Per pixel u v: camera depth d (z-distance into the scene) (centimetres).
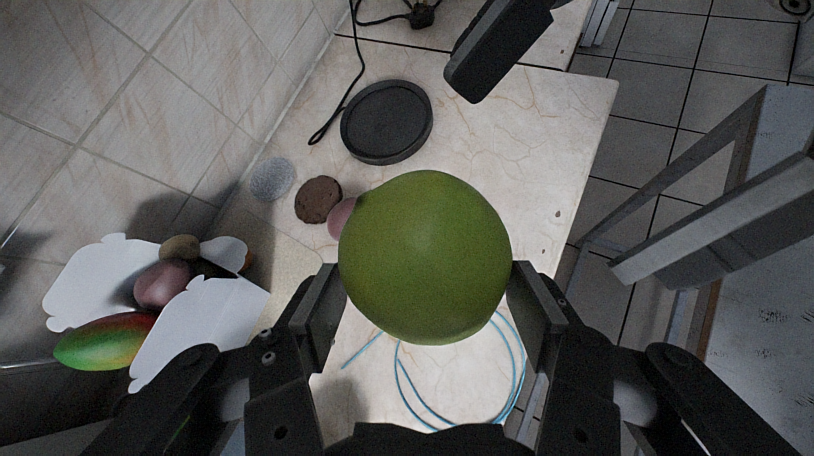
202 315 34.7
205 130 48.6
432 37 58.9
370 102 54.9
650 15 147.6
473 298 9.3
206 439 7.5
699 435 5.8
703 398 6.1
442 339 10.0
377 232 9.1
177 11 40.1
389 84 55.0
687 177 119.7
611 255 116.6
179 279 36.4
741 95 125.4
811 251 33.5
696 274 6.2
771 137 38.2
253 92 53.8
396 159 50.0
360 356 42.1
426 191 9.4
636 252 6.6
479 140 49.1
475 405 37.1
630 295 110.8
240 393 7.6
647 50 141.8
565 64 50.6
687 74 133.6
